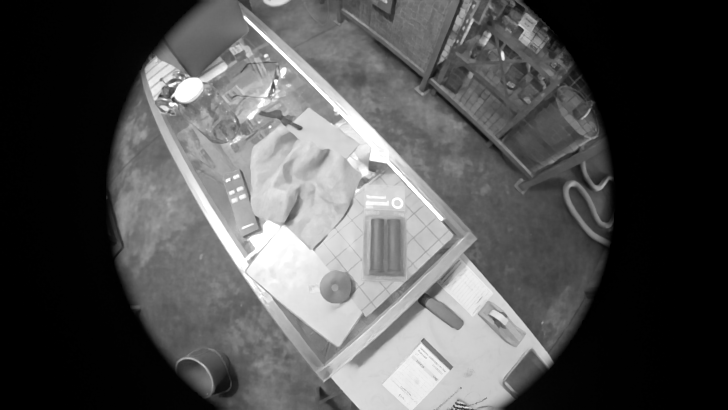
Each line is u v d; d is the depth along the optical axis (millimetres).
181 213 1470
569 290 1411
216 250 1413
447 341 643
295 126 598
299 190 526
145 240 1403
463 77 1537
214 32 601
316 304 490
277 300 488
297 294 494
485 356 631
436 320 660
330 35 1975
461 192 1588
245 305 1329
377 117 1734
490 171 1644
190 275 1359
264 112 613
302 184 532
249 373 1216
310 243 514
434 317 663
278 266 509
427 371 609
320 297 494
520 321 662
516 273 1441
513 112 1813
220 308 1315
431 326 655
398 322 656
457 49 1404
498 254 1474
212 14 553
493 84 1332
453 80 1516
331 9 2091
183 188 1520
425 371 609
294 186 520
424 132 1713
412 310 667
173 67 666
